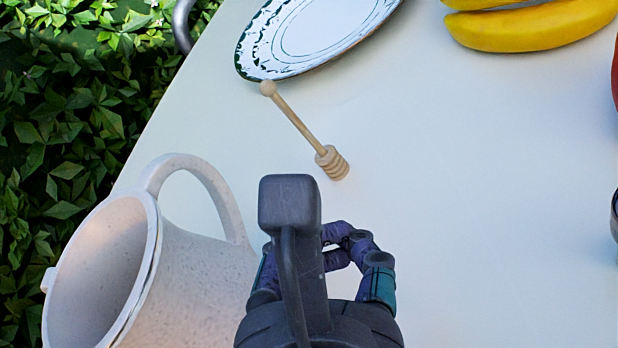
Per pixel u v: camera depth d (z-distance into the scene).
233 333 0.224
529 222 0.240
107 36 1.174
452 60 0.357
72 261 0.251
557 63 0.291
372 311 0.132
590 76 0.267
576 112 0.260
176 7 1.091
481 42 0.322
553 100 0.276
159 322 0.195
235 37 0.656
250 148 0.449
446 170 0.297
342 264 0.197
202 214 0.430
